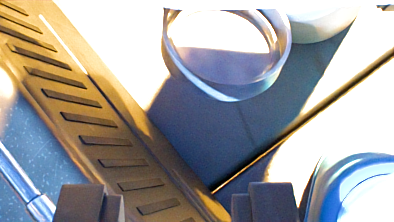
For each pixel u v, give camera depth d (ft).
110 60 1.451
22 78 0.876
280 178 1.403
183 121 1.429
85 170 0.823
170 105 1.434
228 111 1.420
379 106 1.386
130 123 1.190
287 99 1.407
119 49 1.450
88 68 1.220
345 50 1.397
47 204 0.717
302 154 1.400
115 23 1.453
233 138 1.417
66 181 0.810
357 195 1.065
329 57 1.400
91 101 1.077
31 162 0.816
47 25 1.203
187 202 1.146
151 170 1.096
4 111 0.822
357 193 1.065
